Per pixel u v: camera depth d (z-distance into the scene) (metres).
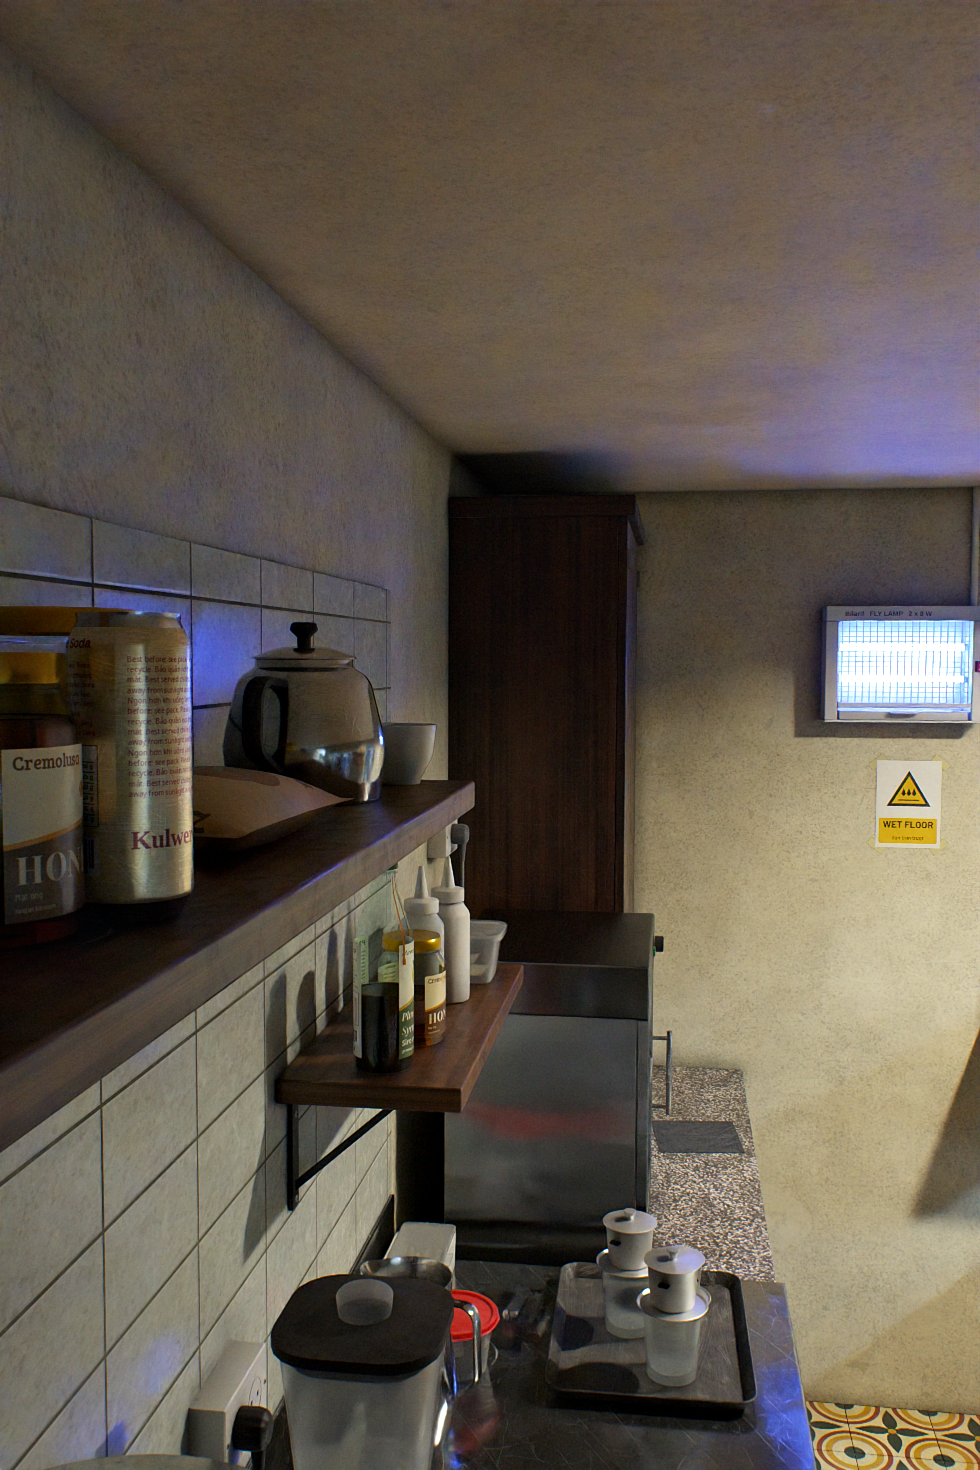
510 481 2.963
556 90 0.922
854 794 3.118
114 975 0.513
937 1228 3.155
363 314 1.525
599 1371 1.715
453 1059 1.505
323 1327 1.029
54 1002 0.473
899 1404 3.196
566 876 2.543
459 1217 2.114
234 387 1.305
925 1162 3.149
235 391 1.308
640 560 3.155
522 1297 1.851
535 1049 2.078
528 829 2.548
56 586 0.917
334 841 0.890
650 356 1.732
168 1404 1.142
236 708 1.106
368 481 1.874
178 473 1.161
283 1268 1.478
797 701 3.123
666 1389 1.673
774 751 3.138
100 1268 1.002
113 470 1.028
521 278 1.378
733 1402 1.612
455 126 0.985
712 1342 1.788
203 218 1.193
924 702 3.003
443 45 0.855
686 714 3.163
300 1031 1.534
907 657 3.076
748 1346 1.745
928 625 3.065
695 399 2.018
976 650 2.976
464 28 0.831
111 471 1.024
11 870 0.545
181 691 0.615
